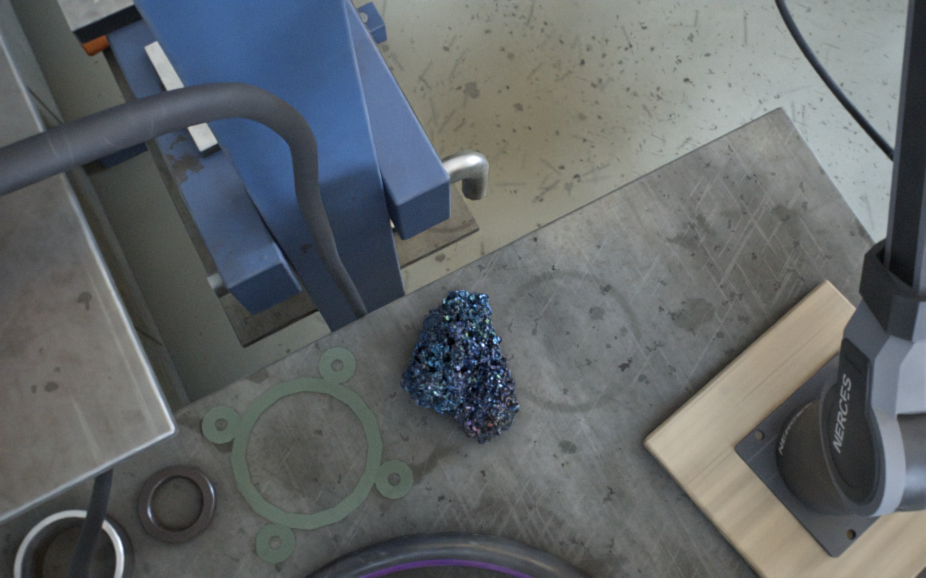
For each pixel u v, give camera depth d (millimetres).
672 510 523
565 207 1475
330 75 460
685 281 560
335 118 503
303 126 235
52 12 1563
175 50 382
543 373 543
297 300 977
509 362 545
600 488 526
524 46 1554
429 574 512
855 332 388
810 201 575
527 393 540
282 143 499
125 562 498
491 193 1481
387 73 652
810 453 468
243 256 614
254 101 200
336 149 538
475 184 760
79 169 1442
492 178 1488
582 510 522
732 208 573
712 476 518
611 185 1486
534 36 1559
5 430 166
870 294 378
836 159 1503
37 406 167
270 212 572
